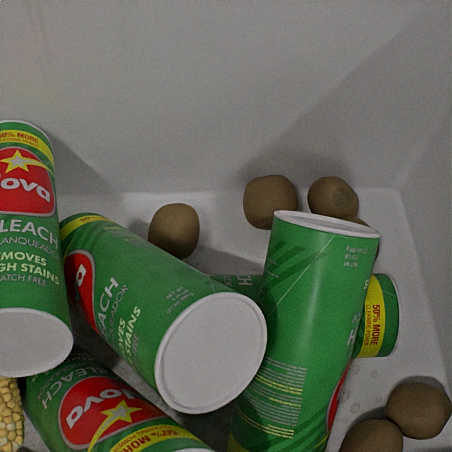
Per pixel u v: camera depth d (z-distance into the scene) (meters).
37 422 0.311
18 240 0.297
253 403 0.324
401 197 0.503
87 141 0.421
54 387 0.310
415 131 0.437
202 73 0.368
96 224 0.361
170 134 0.422
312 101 0.400
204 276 0.281
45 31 0.322
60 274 0.309
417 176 0.468
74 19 0.317
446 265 0.420
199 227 0.445
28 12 0.307
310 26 0.336
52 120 0.395
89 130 0.409
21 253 0.292
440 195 0.426
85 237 0.346
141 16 0.320
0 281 0.274
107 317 0.288
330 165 0.473
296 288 0.304
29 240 0.302
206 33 0.337
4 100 0.371
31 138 0.374
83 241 0.343
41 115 0.389
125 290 0.282
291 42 0.348
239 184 0.489
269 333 0.316
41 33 0.323
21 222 0.309
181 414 0.396
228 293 0.257
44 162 0.368
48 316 0.273
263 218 0.453
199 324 0.256
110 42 0.336
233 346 0.272
